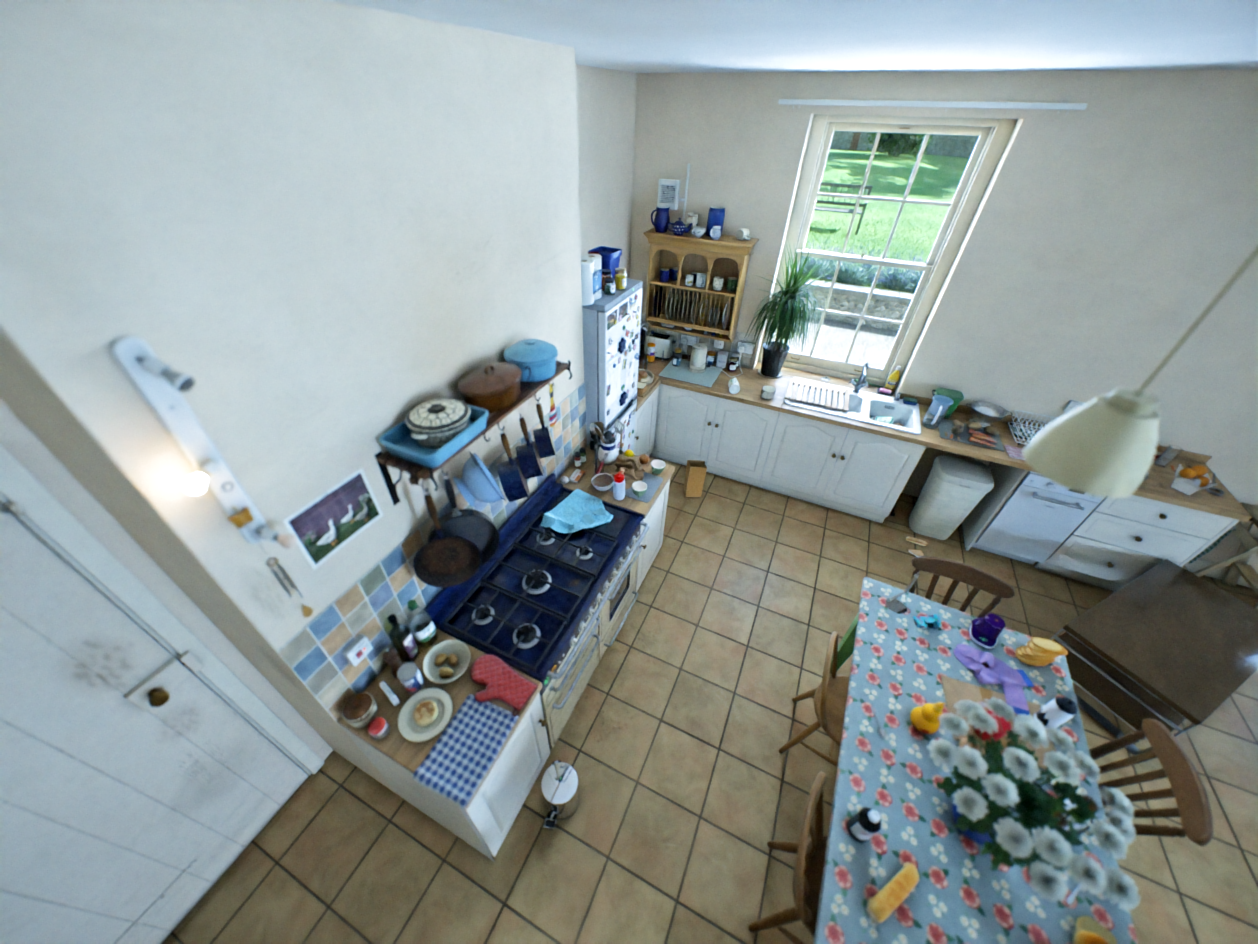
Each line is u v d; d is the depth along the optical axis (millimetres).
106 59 807
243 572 1285
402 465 1540
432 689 1843
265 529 1252
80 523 1312
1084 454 1015
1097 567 3307
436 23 1336
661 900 2042
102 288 882
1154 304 2836
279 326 1187
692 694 2759
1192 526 2914
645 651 2971
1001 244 2986
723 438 4077
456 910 2007
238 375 1134
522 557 2430
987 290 3149
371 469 1584
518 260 1973
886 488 3672
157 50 858
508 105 1673
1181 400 3033
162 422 1012
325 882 2072
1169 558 3075
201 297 1023
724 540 3743
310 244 1198
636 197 3799
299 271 1192
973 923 1452
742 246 3425
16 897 1425
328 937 1936
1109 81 2439
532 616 2152
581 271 2494
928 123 2925
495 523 2401
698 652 2972
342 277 1299
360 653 1731
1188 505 2846
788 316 3499
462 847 2176
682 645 3009
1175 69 2290
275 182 1088
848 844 1603
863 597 2414
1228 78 2278
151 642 1559
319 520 1454
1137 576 3224
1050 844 1248
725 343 4166
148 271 933
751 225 3549
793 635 3079
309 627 1530
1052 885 1212
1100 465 1002
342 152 1204
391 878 2086
